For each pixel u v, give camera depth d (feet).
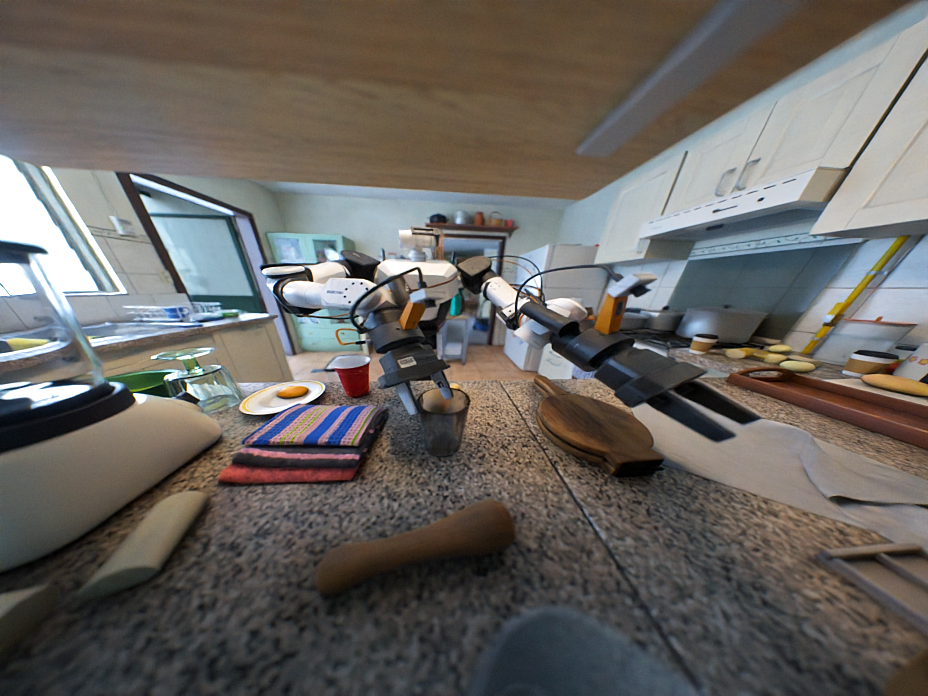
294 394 1.467
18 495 0.572
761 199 2.563
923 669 0.321
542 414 1.212
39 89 0.375
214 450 1.023
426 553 0.592
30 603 0.490
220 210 6.236
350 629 0.502
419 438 1.137
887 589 0.585
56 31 0.286
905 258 2.395
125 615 0.515
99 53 0.313
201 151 0.544
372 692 0.425
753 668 0.463
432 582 0.585
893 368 2.233
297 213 8.237
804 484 0.914
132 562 0.548
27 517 0.575
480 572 0.608
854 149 2.176
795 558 0.659
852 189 2.185
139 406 0.823
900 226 2.065
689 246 4.366
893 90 1.991
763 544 0.693
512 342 8.663
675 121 0.411
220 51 0.306
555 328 0.995
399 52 0.302
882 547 0.657
